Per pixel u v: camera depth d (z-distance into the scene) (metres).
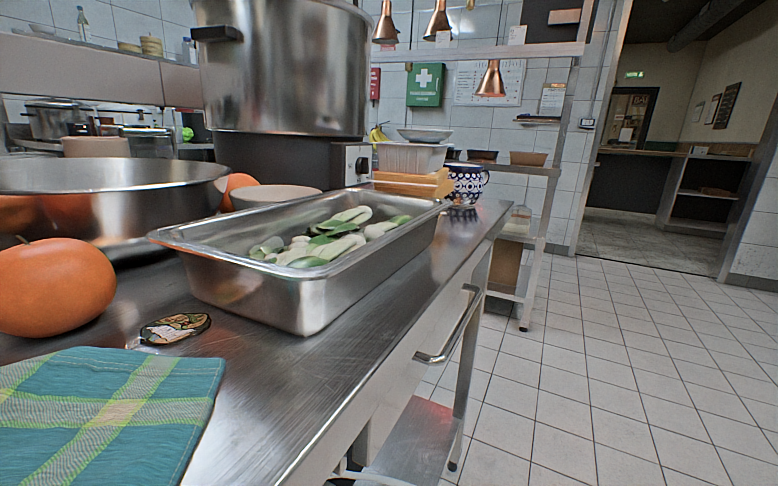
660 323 2.139
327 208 0.485
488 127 3.280
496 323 2.038
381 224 0.409
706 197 4.534
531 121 1.947
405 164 0.563
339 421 0.200
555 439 1.272
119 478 0.146
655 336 1.991
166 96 0.861
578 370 1.661
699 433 1.333
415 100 3.410
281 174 0.688
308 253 0.365
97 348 0.220
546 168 1.690
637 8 5.212
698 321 2.189
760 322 2.219
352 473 0.847
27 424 0.174
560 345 1.854
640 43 7.021
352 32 0.665
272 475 0.161
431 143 0.579
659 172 4.654
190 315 0.285
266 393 0.210
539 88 3.020
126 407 0.188
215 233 0.330
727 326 2.147
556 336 1.937
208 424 0.186
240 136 0.671
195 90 0.924
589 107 2.902
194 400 0.194
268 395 0.208
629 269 3.026
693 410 1.448
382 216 0.526
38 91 0.654
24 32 2.327
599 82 2.829
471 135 3.365
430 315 0.341
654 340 1.950
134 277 0.351
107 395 0.194
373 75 3.579
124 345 0.247
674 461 1.209
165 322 0.272
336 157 0.708
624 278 2.819
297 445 0.177
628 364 1.726
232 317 0.289
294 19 0.598
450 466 1.127
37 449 0.161
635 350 1.846
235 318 0.288
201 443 0.175
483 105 3.240
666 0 4.756
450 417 1.059
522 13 1.860
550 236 3.293
